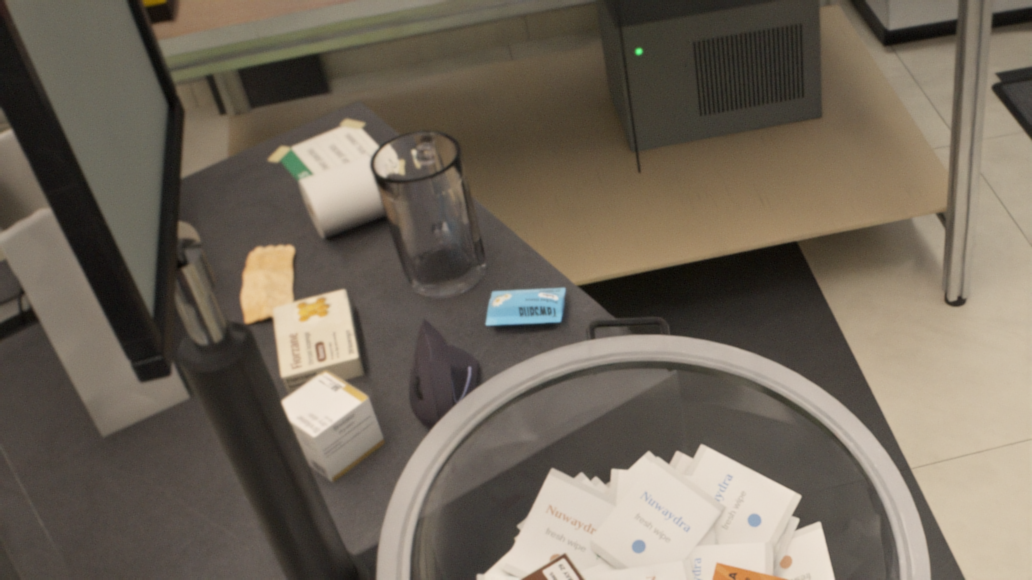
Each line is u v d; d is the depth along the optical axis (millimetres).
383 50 3581
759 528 896
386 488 1197
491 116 3002
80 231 466
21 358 1336
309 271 1413
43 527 1178
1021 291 2900
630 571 872
